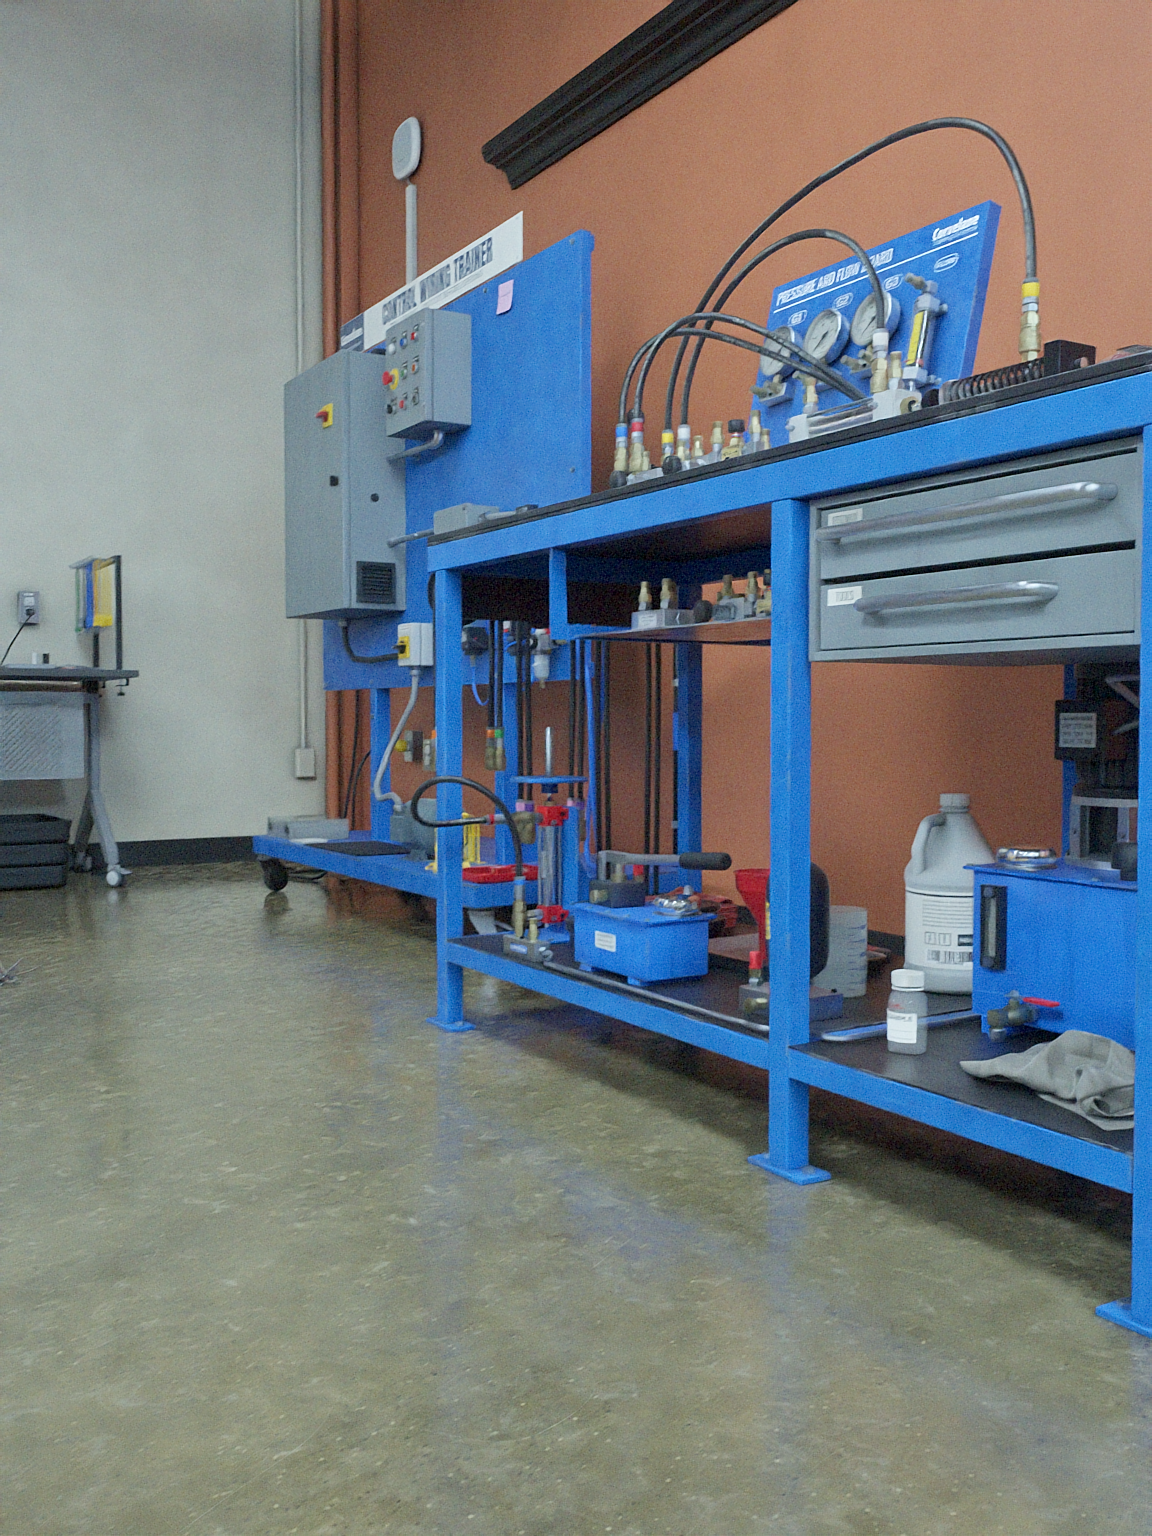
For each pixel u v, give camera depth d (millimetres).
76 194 5259
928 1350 1290
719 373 3612
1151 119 2511
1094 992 1692
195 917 4073
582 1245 1547
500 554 2399
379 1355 1281
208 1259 1507
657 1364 1263
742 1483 1067
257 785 5700
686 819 2906
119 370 5362
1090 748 1786
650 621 2171
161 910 4220
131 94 5354
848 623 1698
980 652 1513
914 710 3040
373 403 4147
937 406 1530
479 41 4710
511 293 3623
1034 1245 1546
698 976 2213
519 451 3605
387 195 5381
